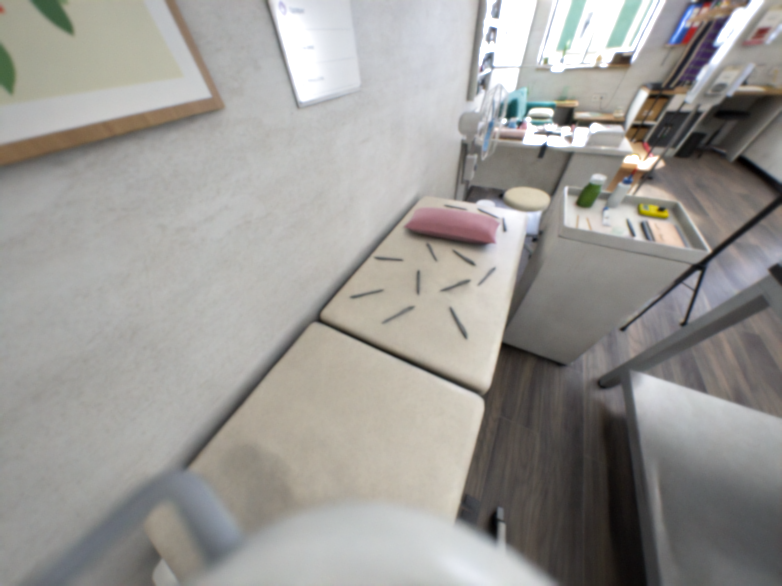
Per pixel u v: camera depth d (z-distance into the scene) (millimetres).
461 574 53
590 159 1573
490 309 776
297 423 585
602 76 3268
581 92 3481
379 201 1026
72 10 242
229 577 55
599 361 1288
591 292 877
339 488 488
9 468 315
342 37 580
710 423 850
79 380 355
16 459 318
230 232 499
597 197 860
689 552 643
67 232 301
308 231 707
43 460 343
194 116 382
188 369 508
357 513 70
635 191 1968
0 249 260
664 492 736
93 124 281
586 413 1120
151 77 311
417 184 1346
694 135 2893
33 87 237
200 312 495
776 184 2361
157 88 319
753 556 623
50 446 346
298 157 590
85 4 248
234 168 465
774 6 1110
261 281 612
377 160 910
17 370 297
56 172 279
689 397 917
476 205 1254
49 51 238
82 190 302
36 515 353
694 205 2269
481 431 1114
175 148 374
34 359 308
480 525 890
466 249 1002
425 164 1358
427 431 549
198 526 68
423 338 724
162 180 372
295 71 503
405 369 661
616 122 3336
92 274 334
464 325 743
